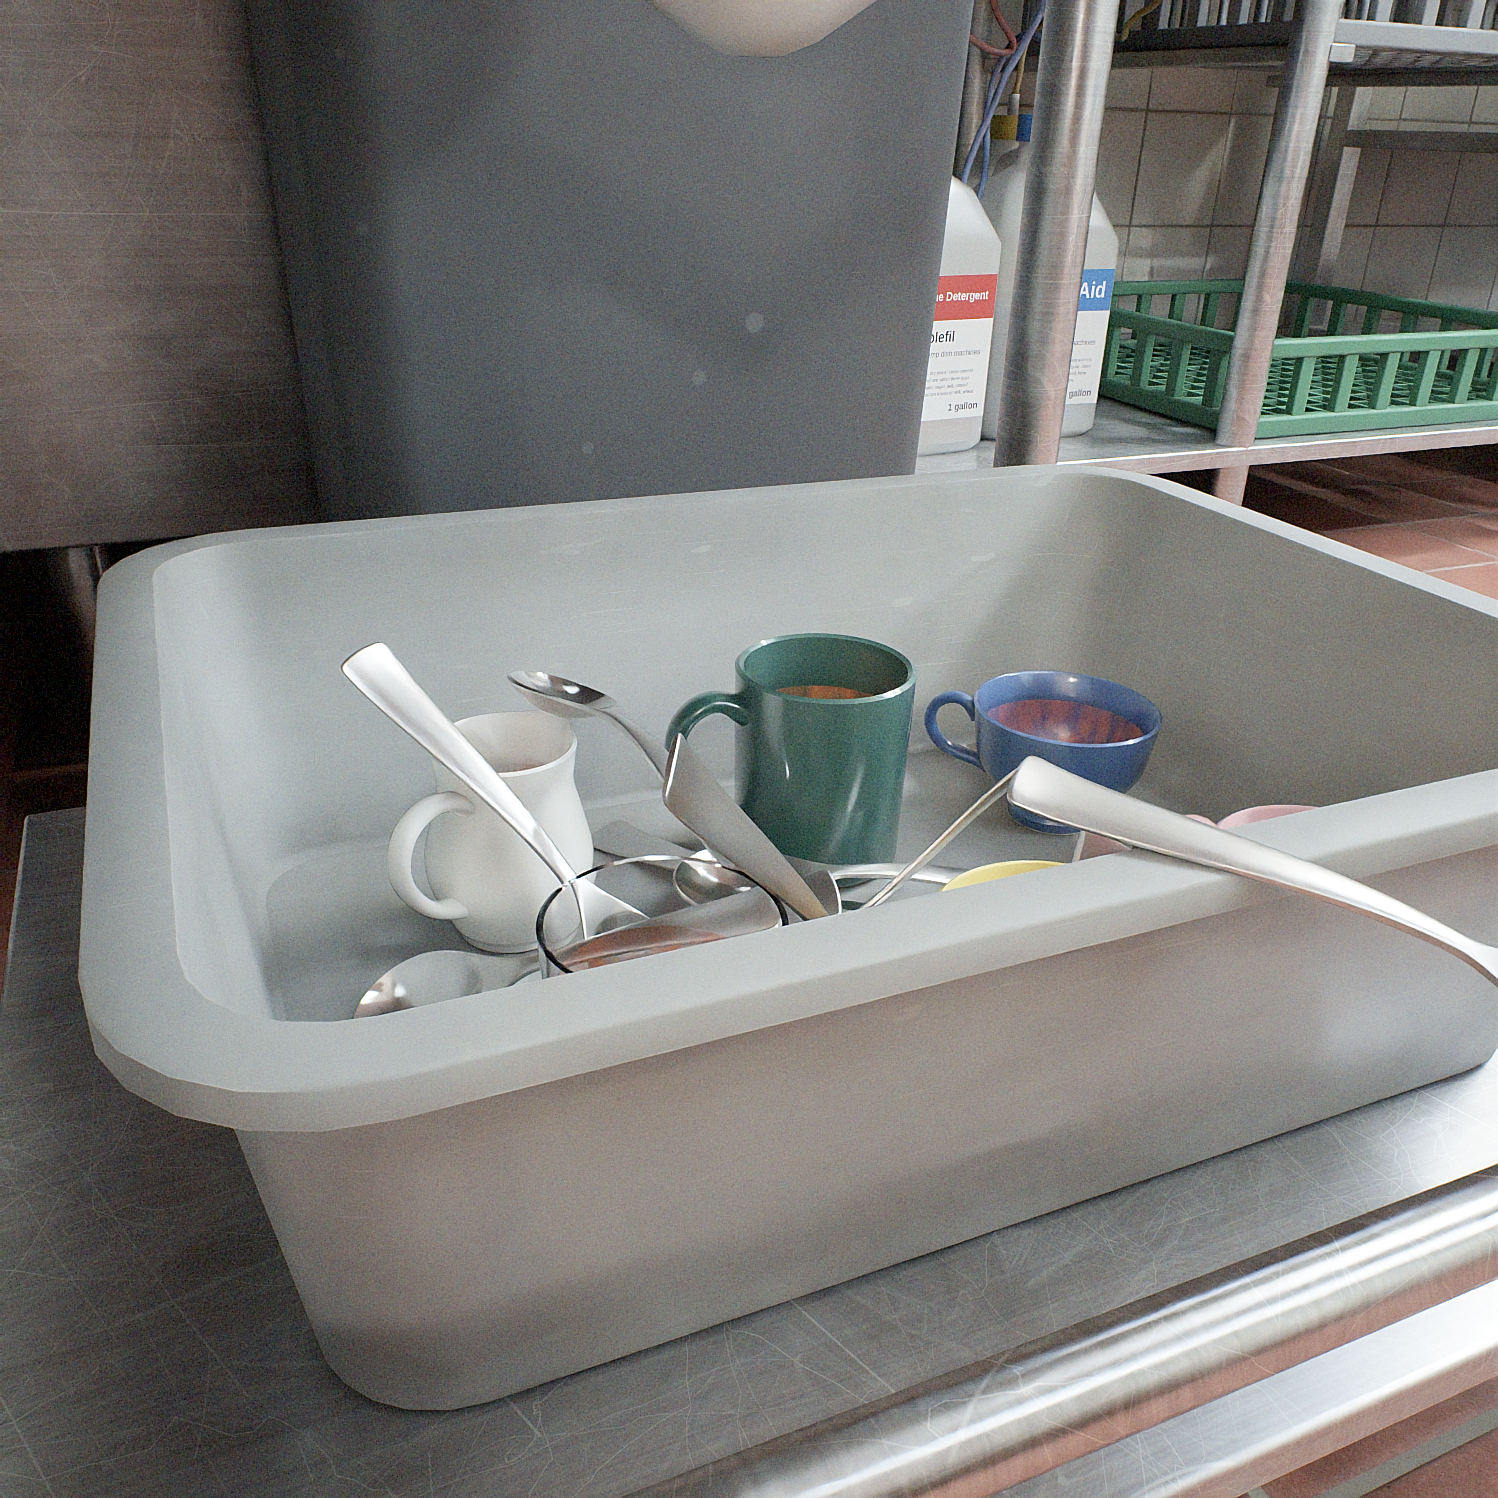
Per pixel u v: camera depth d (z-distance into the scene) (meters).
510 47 0.625
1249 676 0.632
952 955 0.302
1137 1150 0.423
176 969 0.282
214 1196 0.421
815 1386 0.364
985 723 0.625
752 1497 0.217
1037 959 0.347
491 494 0.718
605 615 0.632
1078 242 0.751
